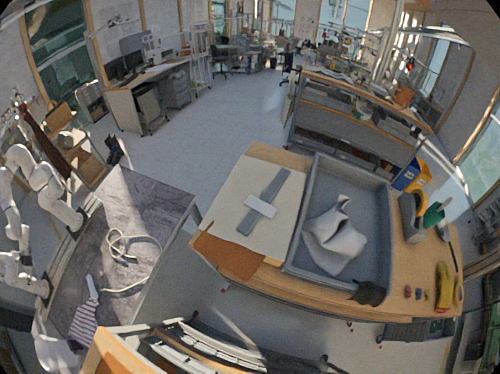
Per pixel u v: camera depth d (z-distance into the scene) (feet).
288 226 1.285
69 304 1.349
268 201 1.400
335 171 1.839
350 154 6.332
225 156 7.156
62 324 1.058
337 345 3.080
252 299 4.046
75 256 1.890
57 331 0.913
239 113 9.342
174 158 7.066
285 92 11.644
